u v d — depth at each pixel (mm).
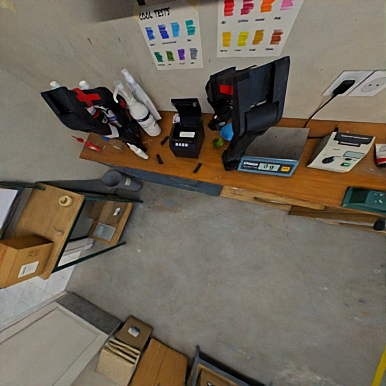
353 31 307
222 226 1441
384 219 468
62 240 884
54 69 638
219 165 623
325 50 349
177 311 1437
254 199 1304
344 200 492
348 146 456
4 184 813
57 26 444
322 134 542
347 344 1100
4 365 1017
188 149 565
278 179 558
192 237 1500
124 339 1291
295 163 501
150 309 1506
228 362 1274
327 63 375
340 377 1085
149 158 714
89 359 1165
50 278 1883
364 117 510
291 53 372
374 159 493
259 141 527
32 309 1473
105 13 380
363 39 315
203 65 459
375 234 1146
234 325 1300
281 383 1165
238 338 1279
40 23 447
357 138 445
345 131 525
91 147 742
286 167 512
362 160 501
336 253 1190
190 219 1530
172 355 1338
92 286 1713
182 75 514
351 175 503
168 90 602
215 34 369
